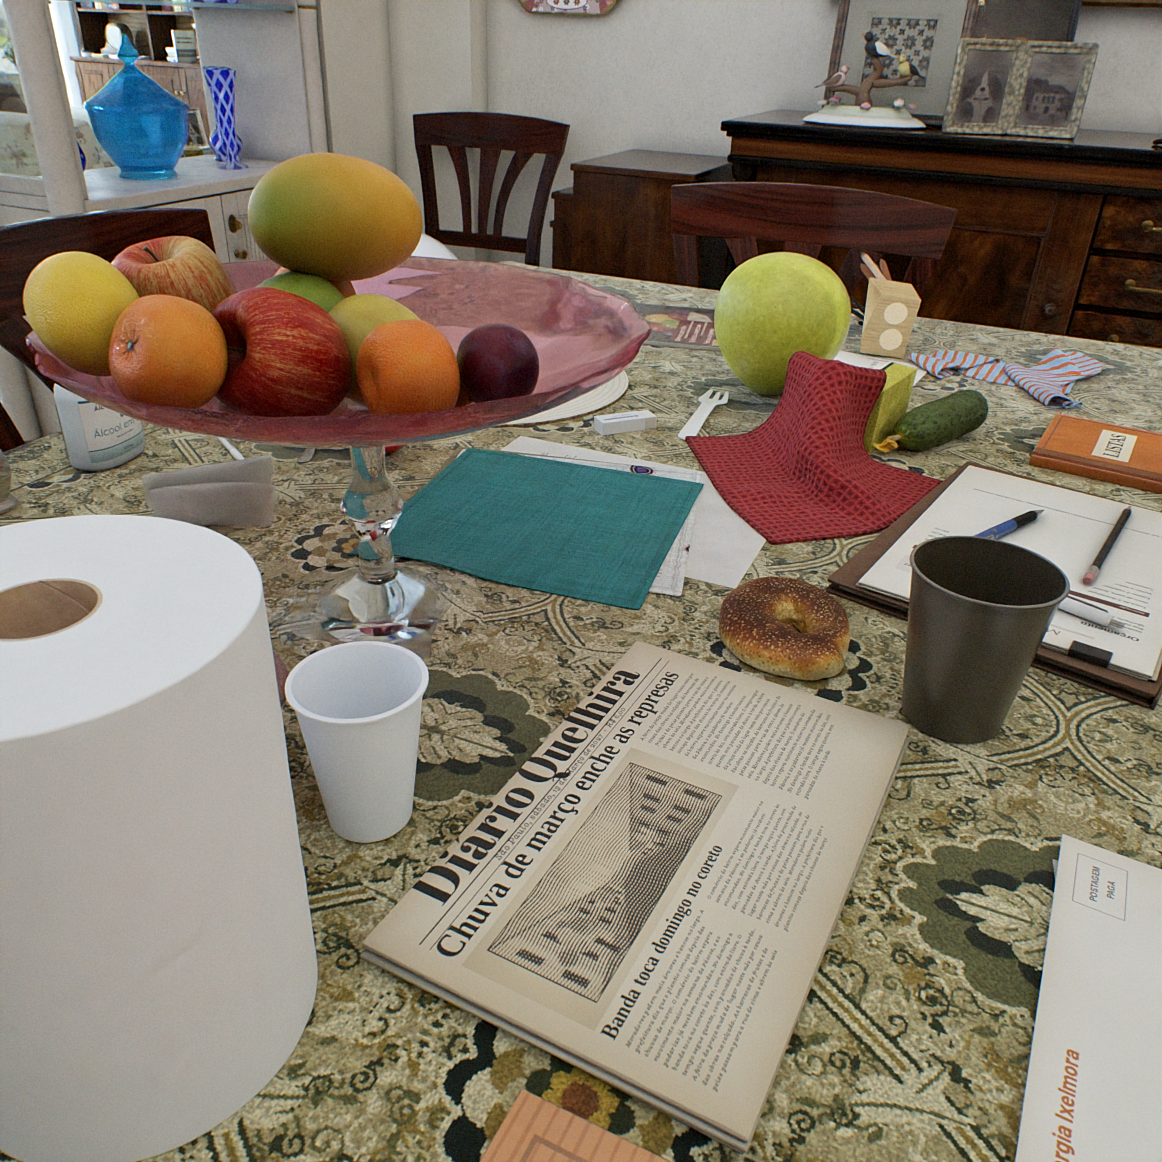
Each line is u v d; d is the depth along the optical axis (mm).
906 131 2181
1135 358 1369
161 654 309
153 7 7381
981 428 1104
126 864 308
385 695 530
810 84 2636
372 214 611
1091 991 447
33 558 360
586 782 548
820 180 2301
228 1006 364
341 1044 417
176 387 507
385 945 447
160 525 387
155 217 1349
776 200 1751
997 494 902
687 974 439
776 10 2592
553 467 956
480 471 942
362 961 454
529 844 505
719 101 2748
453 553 793
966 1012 441
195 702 306
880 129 2205
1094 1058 418
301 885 407
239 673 324
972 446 1055
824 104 2279
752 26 2632
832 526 863
